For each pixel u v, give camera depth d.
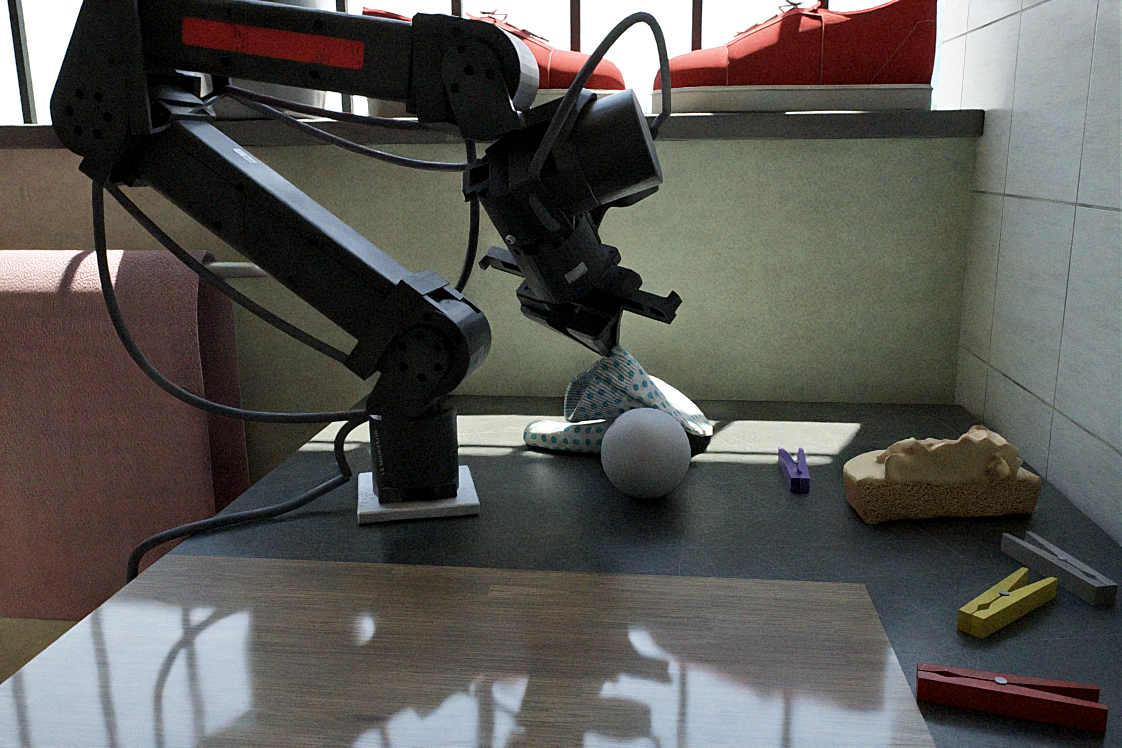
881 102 0.902
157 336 0.916
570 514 0.638
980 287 0.869
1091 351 0.638
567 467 0.733
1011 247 0.791
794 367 0.955
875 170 0.904
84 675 0.442
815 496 0.666
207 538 0.605
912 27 0.888
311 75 0.591
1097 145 0.633
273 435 1.041
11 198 1.016
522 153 0.579
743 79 0.894
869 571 0.547
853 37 0.893
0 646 1.147
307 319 1.006
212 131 0.644
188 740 0.392
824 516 0.630
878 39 0.892
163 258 0.923
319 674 0.441
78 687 0.432
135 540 0.971
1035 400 0.734
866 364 0.946
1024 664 0.447
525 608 0.502
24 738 0.395
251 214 0.616
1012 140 0.793
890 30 0.890
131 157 0.625
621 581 0.533
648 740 0.389
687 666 0.444
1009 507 0.622
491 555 0.574
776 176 0.916
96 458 0.955
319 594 0.521
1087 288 0.645
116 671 0.445
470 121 0.567
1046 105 0.722
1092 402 0.635
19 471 0.968
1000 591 0.494
